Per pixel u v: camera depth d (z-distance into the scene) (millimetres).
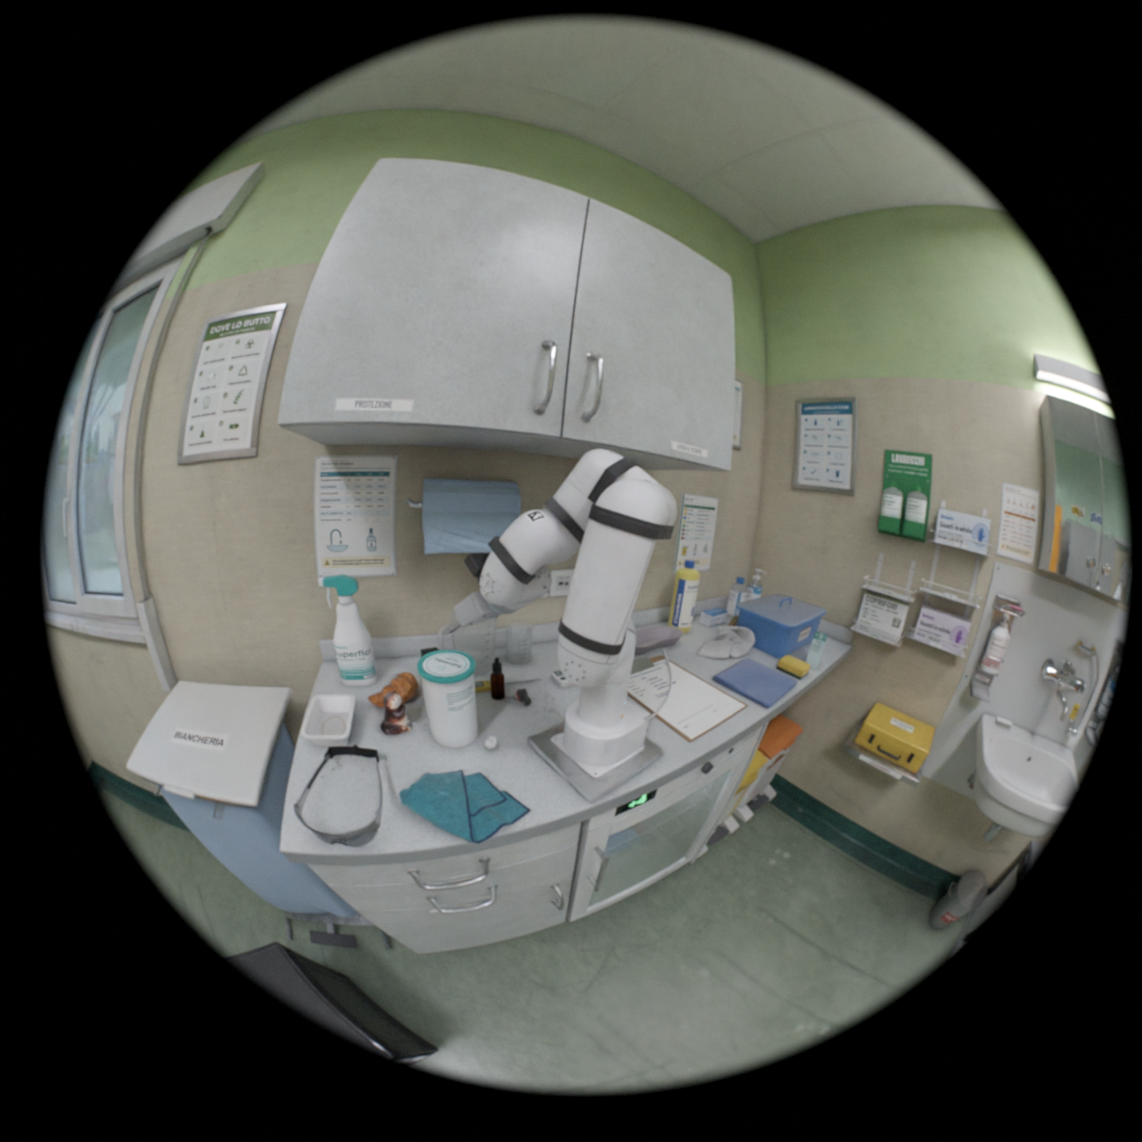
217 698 417
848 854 727
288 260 383
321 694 518
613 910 707
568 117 460
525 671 837
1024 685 321
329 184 311
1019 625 394
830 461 1118
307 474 610
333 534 672
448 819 347
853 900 473
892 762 662
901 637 796
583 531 486
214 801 200
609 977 413
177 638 419
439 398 464
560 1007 278
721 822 1071
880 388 859
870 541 991
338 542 683
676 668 902
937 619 689
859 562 1036
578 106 391
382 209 290
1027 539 378
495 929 461
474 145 467
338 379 373
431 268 387
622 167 730
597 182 720
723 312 714
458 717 513
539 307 499
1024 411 302
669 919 650
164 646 379
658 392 664
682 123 435
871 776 842
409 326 405
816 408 1137
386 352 401
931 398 671
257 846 257
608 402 612
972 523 568
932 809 518
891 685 866
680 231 940
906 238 441
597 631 371
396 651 796
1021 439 348
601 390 552
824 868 707
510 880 426
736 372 1231
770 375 1320
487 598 500
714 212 996
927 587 773
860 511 1024
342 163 280
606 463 445
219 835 196
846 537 1086
